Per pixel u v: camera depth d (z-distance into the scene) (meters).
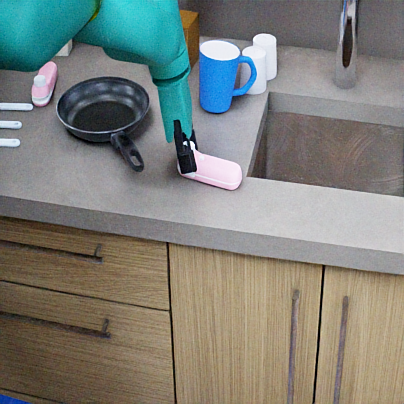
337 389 1.603
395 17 1.972
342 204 1.562
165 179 1.583
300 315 1.581
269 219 1.513
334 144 1.902
